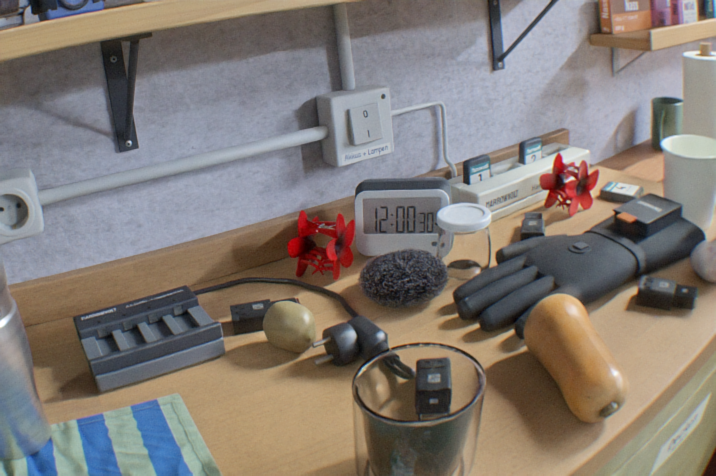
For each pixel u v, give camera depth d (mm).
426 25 747
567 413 348
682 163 533
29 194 559
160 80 636
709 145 558
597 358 338
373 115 686
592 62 894
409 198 647
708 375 421
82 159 620
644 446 376
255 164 693
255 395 456
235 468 372
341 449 376
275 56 678
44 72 590
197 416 437
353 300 586
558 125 881
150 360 490
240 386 471
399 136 760
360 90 691
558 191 695
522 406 373
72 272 626
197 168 642
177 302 559
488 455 334
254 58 670
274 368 491
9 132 587
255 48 668
